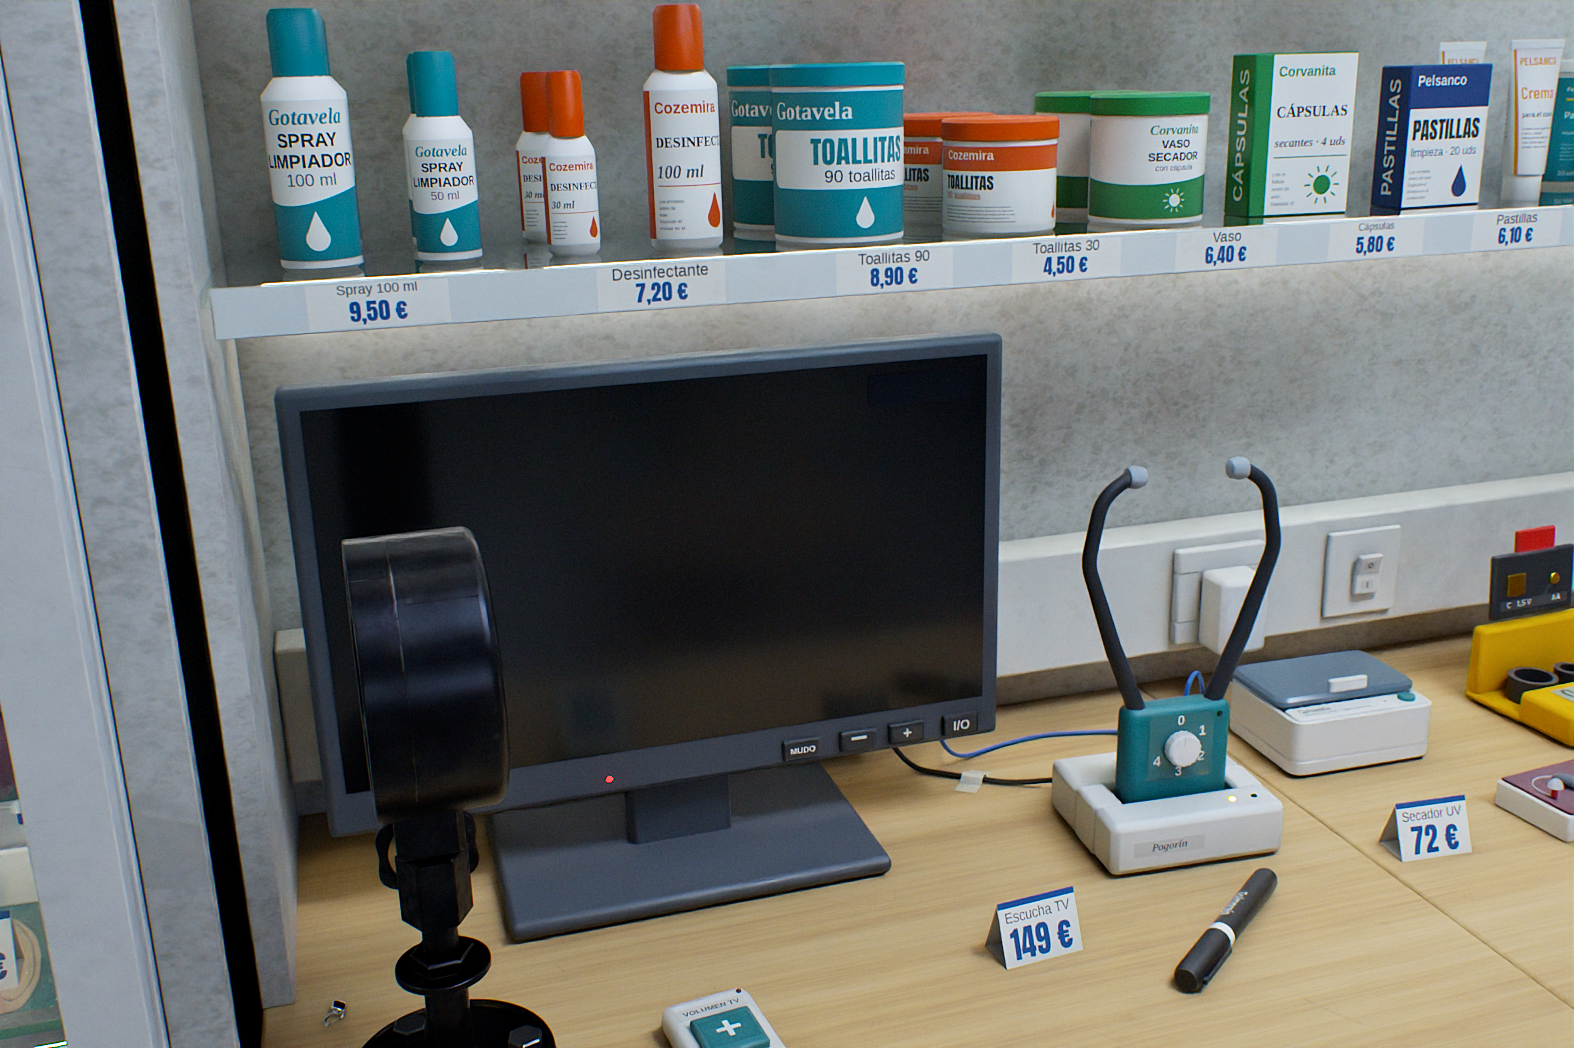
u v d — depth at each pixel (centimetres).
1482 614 136.4
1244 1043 80.4
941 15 105.8
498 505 88.6
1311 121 98.2
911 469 96.2
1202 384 120.7
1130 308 116.8
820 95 86.0
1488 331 127.9
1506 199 106.5
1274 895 94.4
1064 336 115.7
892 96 87.5
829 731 99.7
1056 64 109.5
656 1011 84.3
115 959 66.2
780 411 92.4
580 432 88.9
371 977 88.1
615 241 93.7
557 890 94.3
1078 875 97.3
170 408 100.4
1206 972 84.8
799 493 94.3
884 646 99.2
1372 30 116.6
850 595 97.4
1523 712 116.5
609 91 100.3
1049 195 92.6
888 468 95.7
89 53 81.2
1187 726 98.4
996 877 97.3
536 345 103.5
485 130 98.6
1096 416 118.5
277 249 93.6
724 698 96.6
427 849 69.4
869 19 104.4
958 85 107.6
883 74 86.4
